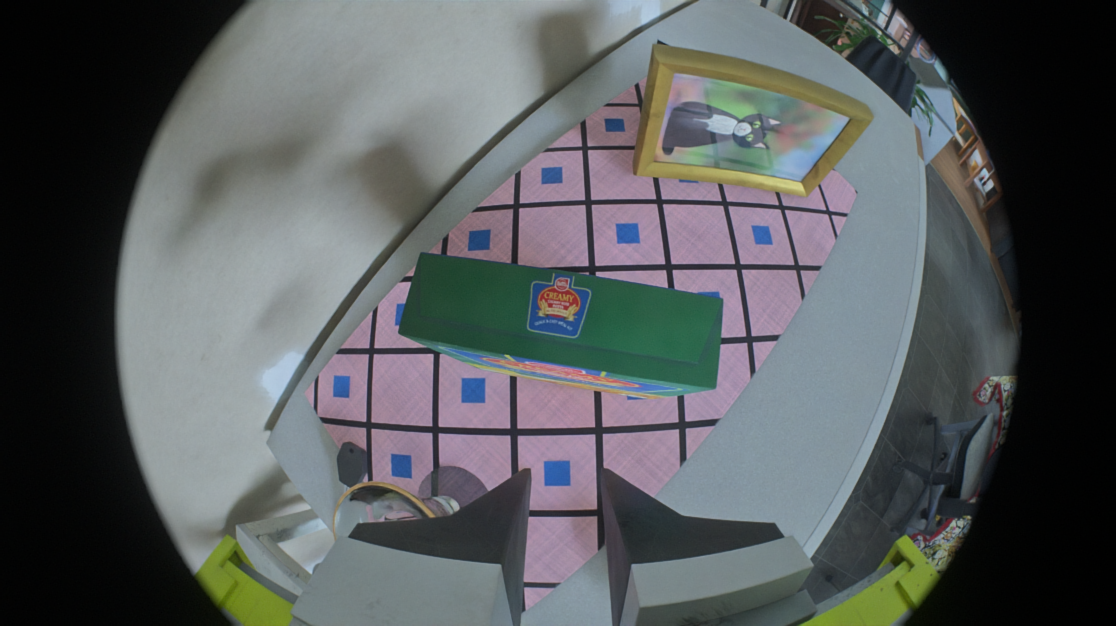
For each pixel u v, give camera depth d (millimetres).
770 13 399
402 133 234
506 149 317
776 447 242
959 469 518
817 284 273
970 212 1234
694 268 277
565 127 321
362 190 238
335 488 246
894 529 823
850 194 292
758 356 257
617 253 282
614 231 287
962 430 757
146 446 94
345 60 148
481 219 295
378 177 244
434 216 302
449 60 217
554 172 304
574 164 305
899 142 322
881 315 263
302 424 260
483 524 76
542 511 237
